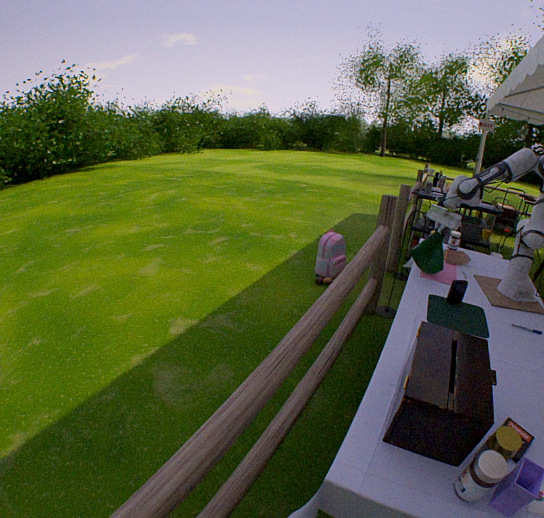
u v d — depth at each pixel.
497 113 4.107
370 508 0.488
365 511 0.504
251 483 0.840
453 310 1.122
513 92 3.492
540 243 1.008
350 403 1.532
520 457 0.488
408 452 0.569
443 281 1.361
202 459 0.529
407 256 2.984
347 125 22.792
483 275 1.451
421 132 24.940
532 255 1.123
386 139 25.907
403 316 1.086
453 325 1.025
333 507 0.575
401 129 25.328
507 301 1.175
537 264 3.506
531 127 19.903
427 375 0.570
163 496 0.439
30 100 7.666
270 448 0.943
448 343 0.667
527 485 0.398
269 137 20.947
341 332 1.588
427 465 0.532
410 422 0.540
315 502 0.564
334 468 0.543
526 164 1.011
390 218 1.992
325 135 23.790
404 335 0.978
